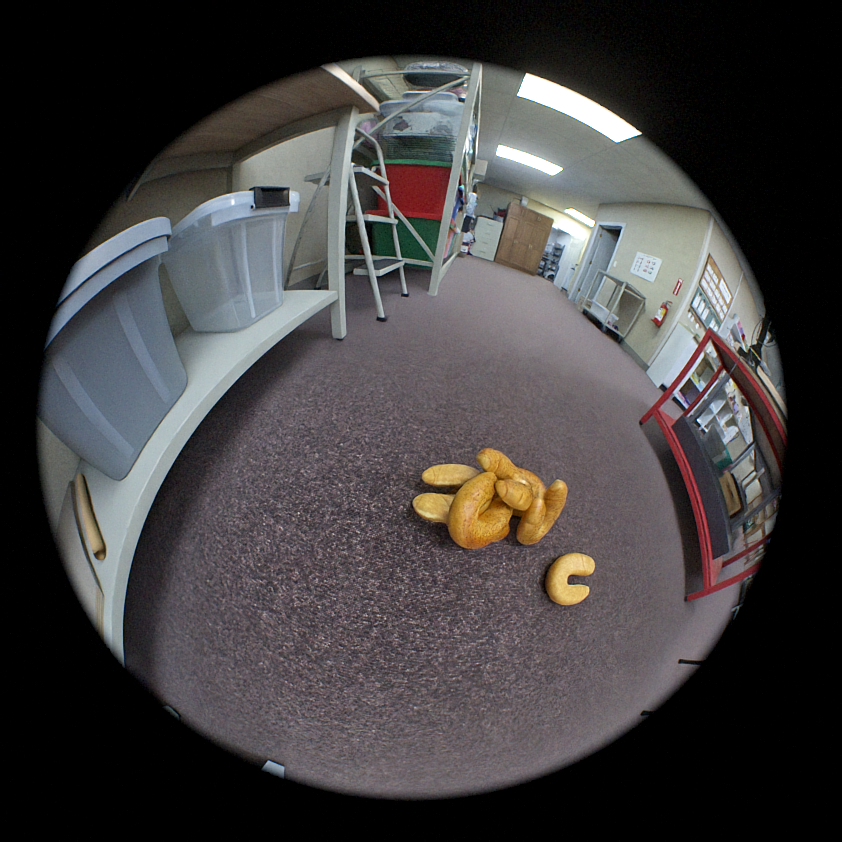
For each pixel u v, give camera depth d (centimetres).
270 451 41.9
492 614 26.9
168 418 20.4
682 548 27.9
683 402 127.6
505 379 70.0
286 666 15.7
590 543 35.5
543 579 31.0
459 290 140.6
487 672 18.8
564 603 24.8
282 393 53.1
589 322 210.8
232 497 33.5
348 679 16.8
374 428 49.8
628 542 34.6
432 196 77.4
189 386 25.2
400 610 27.0
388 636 23.6
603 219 152.4
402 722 10.8
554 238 597.2
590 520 39.5
